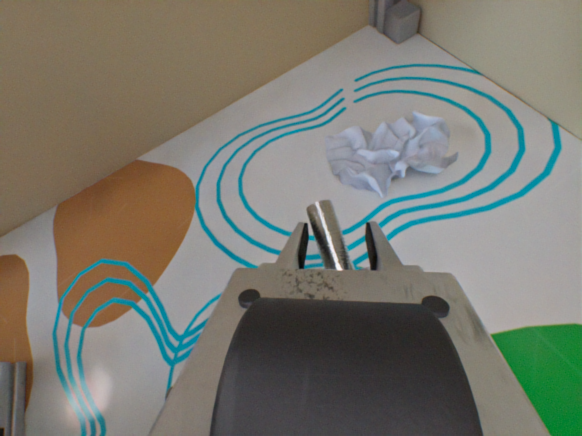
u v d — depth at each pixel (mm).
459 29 357
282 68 455
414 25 409
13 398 322
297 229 142
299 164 376
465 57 370
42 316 378
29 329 374
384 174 331
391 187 327
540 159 296
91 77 351
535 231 269
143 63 364
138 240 391
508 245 269
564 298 241
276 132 412
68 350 345
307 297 72
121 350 327
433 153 307
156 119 430
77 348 343
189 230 376
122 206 428
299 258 124
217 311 70
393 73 402
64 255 416
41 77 329
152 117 425
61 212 459
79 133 397
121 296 359
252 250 339
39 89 337
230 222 364
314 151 378
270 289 76
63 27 304
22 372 342
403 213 310
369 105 388
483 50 342
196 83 414
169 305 336
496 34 318
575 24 250
